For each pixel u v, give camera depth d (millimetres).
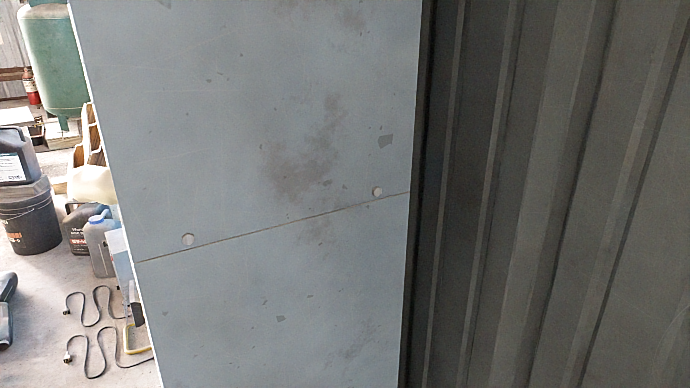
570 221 615
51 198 2806
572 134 620
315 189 494
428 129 836
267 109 433
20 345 2105
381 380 685
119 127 375
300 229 505
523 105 641
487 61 680
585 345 643
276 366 566
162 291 450
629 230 546
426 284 953
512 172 685
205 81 395
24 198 2644
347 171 506
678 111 473
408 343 1140
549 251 696
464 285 843
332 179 501
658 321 539
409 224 996
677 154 482
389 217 565
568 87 602
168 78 379
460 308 869
